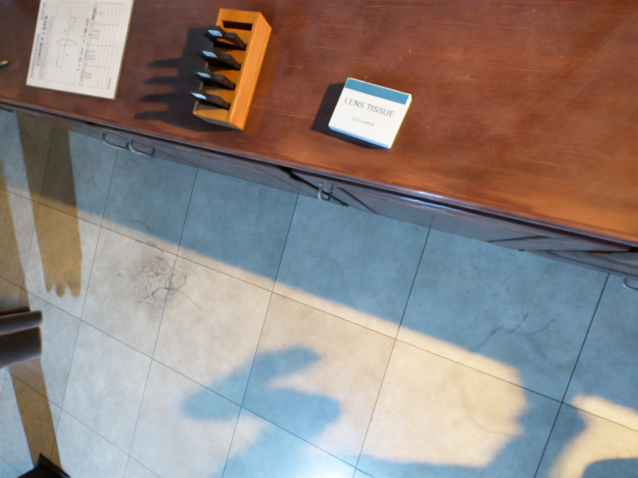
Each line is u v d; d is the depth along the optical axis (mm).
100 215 1859
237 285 1542
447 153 432
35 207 2058
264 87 528
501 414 1160
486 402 1177
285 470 1449
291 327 1444
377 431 1310
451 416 1217
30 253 2071
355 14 477
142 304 1745
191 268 1635
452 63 431
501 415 1160
